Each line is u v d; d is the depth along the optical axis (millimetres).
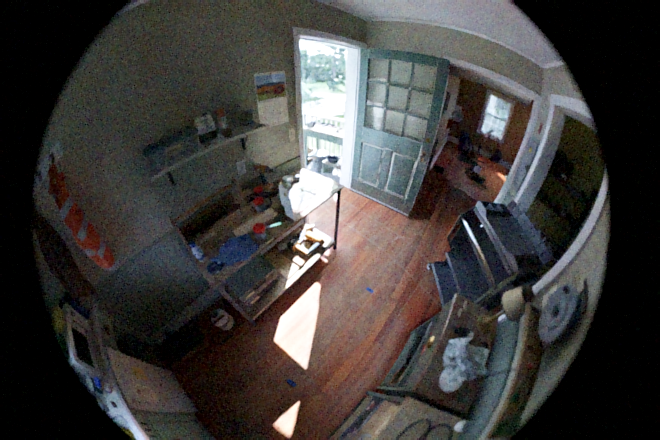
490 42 758
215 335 1382
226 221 1132
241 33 765
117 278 771
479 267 1301
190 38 569
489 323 672
